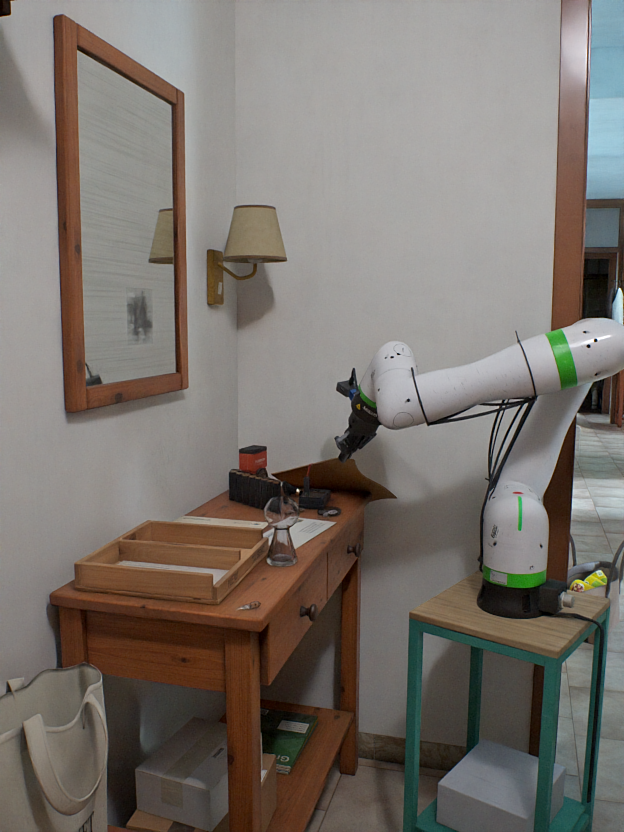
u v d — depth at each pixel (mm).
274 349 2108
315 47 1966
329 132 1986
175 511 1788
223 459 2070
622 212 8901
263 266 2084
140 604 1231
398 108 1930
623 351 1471
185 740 1538
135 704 1625
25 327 1214
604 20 3544
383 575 2110
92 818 1051
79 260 1312
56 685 1111
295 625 1392
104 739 1087
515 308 1920
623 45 3870
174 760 1466
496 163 1884
